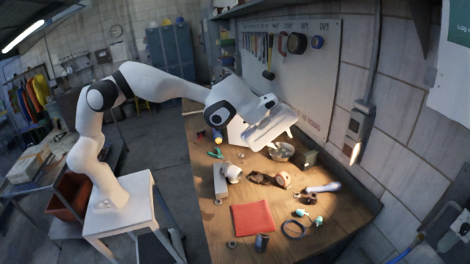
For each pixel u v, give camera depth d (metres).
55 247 1.241
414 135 0.456
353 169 0.770
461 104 0.219
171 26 3.340
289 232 0.651
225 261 0.573
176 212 1.759
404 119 0.485
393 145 0.545
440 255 0.320
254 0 0.807
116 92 0.516
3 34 1.615
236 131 1.113
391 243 0.562
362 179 0.721
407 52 0.414
